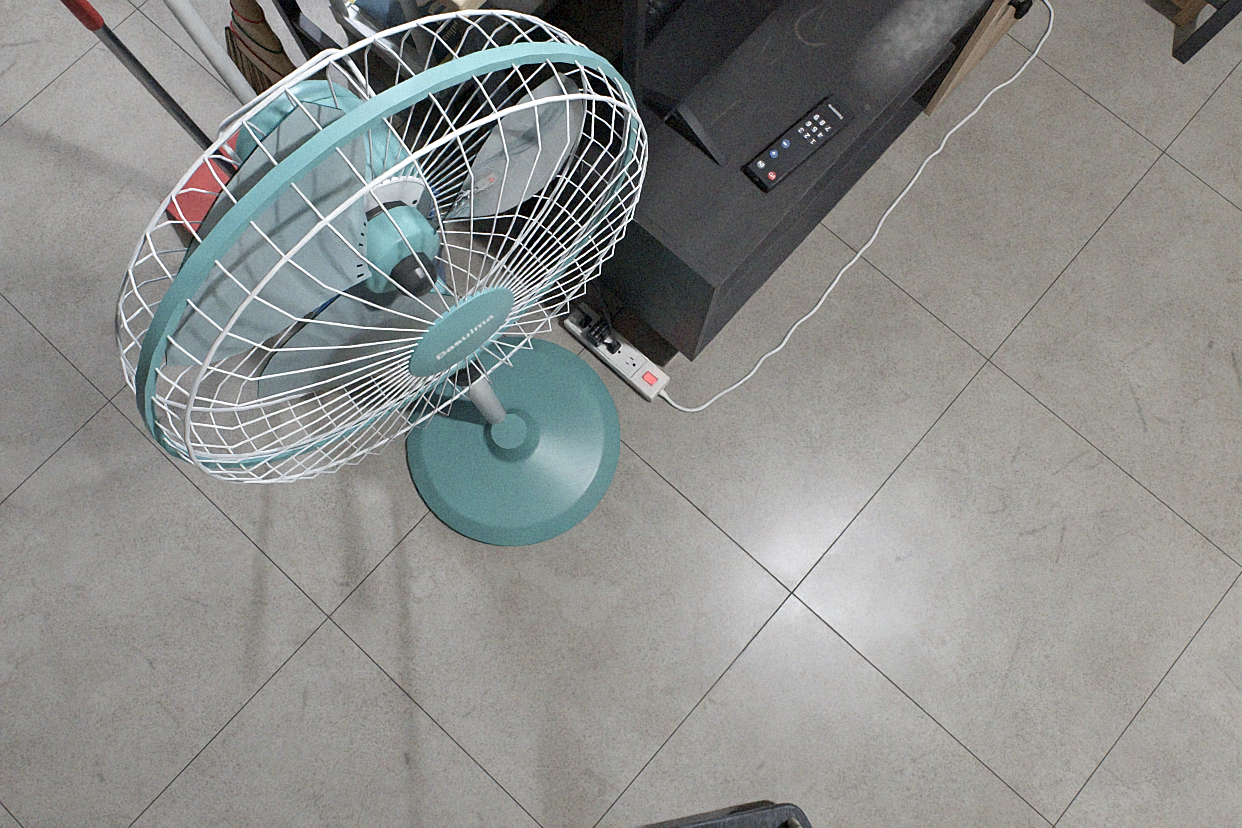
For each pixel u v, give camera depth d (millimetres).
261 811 1491
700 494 1611
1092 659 1559
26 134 1742
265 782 1500
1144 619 1575
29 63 1774
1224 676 1556
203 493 1600
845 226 1723
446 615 1561
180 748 1510
